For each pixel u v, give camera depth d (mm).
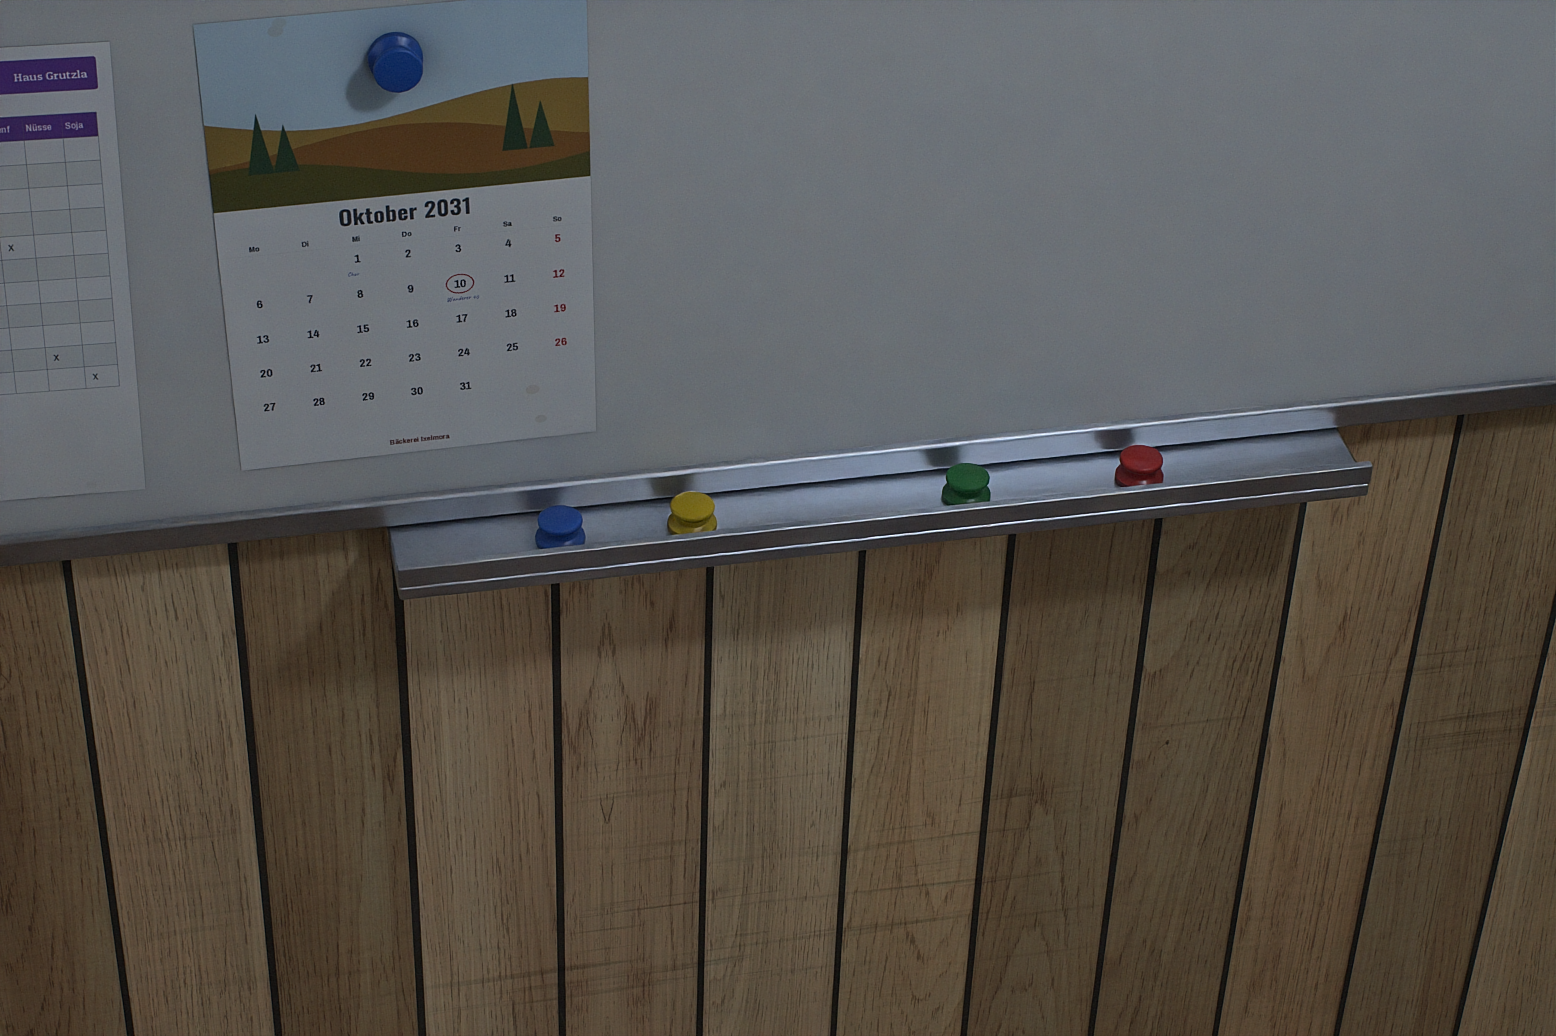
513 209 1824
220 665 2006
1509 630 2213
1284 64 1869
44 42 1702
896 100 1831
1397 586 2166
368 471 1918
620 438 1940
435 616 2017
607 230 1846
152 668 1997
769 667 2098
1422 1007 2444
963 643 2119
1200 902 2321
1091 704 2177
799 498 1975
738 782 2156
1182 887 2307
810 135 1834
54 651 1973
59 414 1848
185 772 2053
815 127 1831
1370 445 2084
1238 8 1839
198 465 1890
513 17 1748
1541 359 2048
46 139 1737
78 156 1747
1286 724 2226
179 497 1902
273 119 1757
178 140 1754
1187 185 1908
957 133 1853
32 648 1968
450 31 1746
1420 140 1922
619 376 1911
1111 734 2198
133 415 1858
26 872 2079
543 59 1768
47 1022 2165
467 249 1834
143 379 1845
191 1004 2181
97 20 1701
